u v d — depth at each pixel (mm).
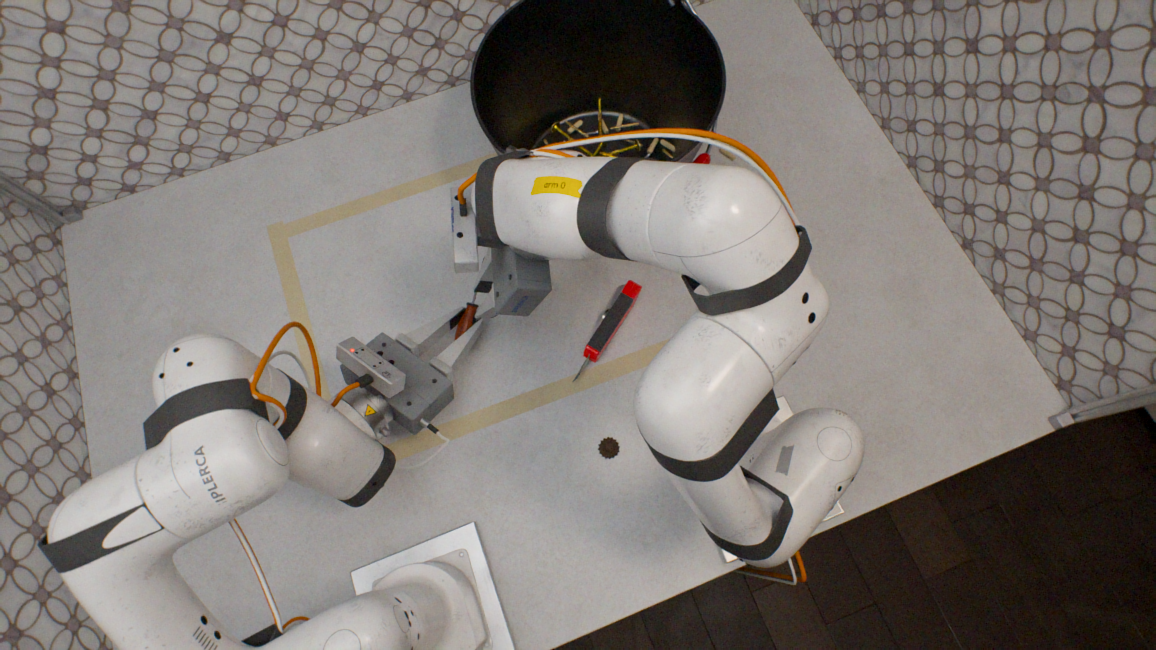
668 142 983
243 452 449
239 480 448
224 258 956
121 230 977
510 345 897
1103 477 1589
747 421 423
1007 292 878
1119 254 701
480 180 520
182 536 453
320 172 1003
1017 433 837
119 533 432
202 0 768
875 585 1519
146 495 435
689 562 794
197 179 1005
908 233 940
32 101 801
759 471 555
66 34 744
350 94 985
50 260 933
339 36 885
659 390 409
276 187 996
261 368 511
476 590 771
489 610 768
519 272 632
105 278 950
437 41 957
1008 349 876
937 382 863
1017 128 767
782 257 392
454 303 921
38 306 874
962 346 879
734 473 434
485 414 865
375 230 966
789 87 1034
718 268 390
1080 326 784
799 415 585
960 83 823
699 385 401
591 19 875
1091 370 793
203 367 479
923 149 931
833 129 1005
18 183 899
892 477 822
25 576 700
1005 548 1539
